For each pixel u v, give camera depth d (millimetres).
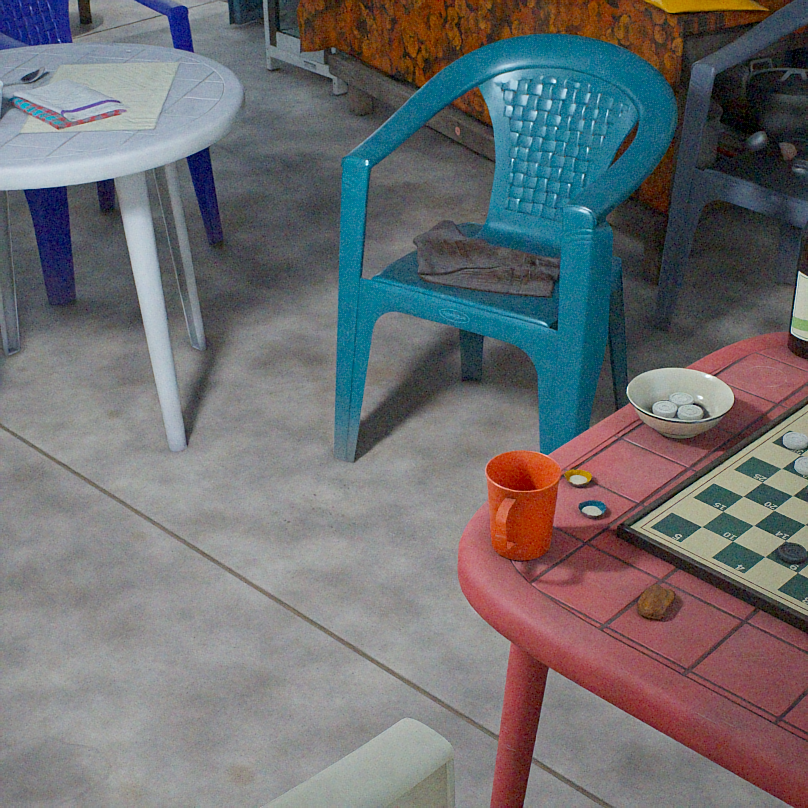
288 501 2888
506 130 2944
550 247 2923
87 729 2324
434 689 2397
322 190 4329
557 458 1697
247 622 2557
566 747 2273
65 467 3019
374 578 2664
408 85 5198
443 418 3160
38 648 2502
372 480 2950
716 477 1634
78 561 2722
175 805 2177
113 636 2528
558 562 1522
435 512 2847
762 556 1503
